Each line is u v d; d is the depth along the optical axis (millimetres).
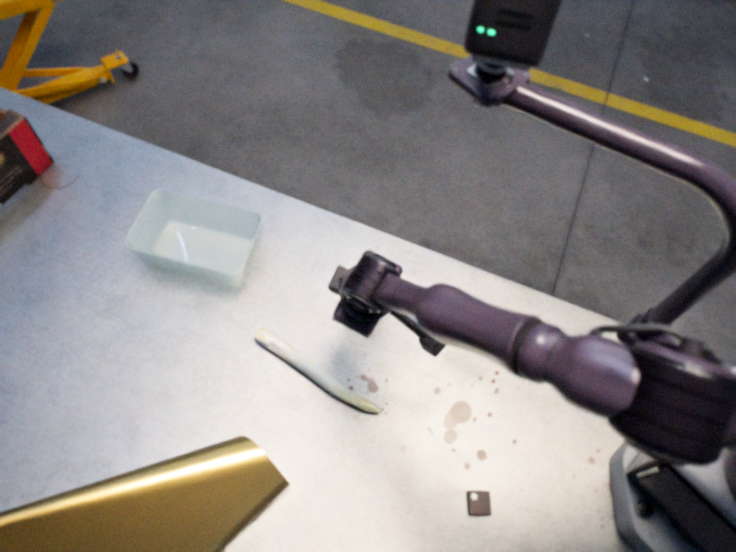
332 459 776
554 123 518
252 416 800
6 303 866
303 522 735
